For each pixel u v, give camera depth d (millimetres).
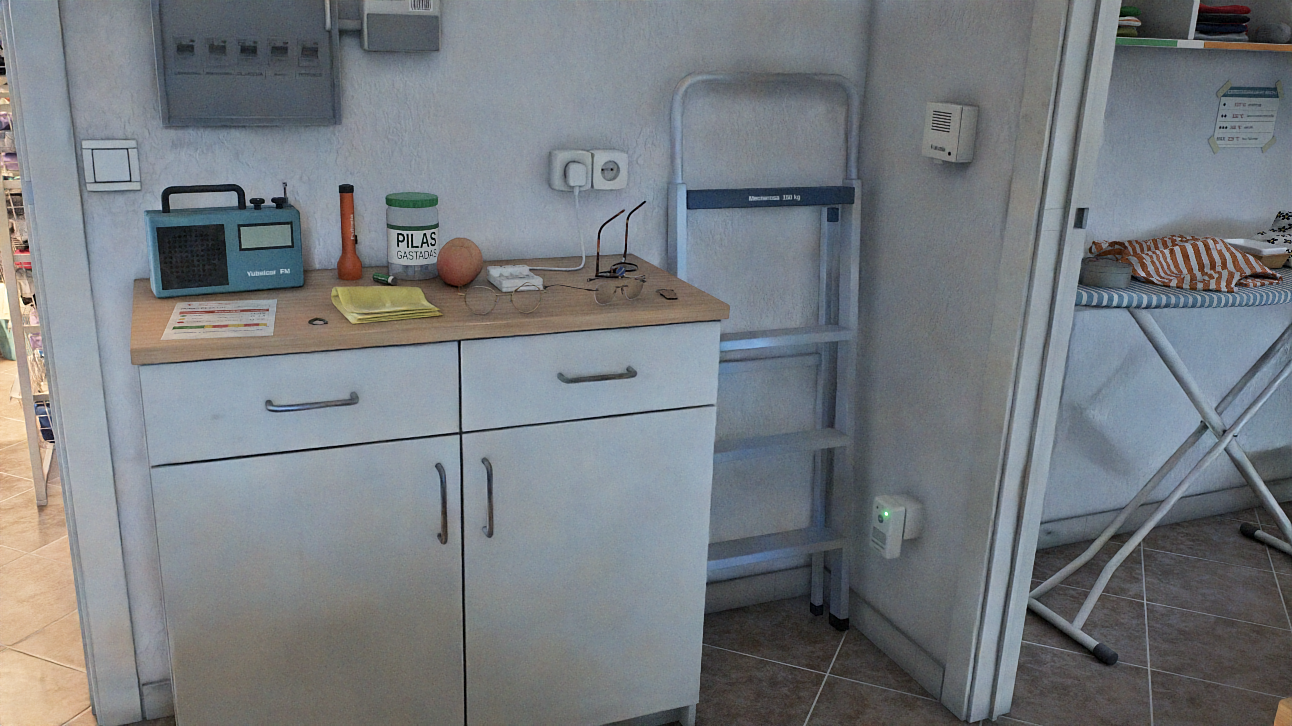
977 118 2004
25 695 2148
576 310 1769
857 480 2473
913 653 2313
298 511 1664
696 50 2145
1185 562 2883
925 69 2129
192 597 1637
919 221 2187
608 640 1959
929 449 2222
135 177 1814
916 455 2264
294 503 1657
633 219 2197
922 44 2130
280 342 1568
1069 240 1899
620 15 2065
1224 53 2688
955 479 2154
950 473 2167
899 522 2236
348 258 1900
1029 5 1862
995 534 2060
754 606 2586
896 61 2210
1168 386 2955
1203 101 2707
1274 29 2359
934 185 2135
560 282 1949
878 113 2281
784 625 2509
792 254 2367
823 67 2265
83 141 1768
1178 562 2882
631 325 1781
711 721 2155
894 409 2320
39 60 1708
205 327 1596
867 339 2389
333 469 1666
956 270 2097
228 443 1592
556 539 1856
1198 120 2718
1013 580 2093
